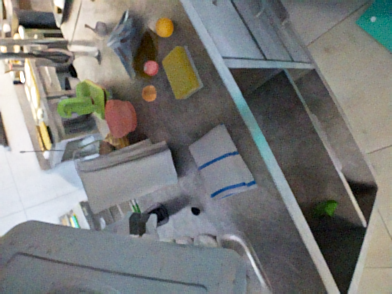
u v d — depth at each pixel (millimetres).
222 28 537
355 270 483
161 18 480
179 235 705
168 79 557
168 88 565
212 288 140
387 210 976
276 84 720
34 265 144
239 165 457
